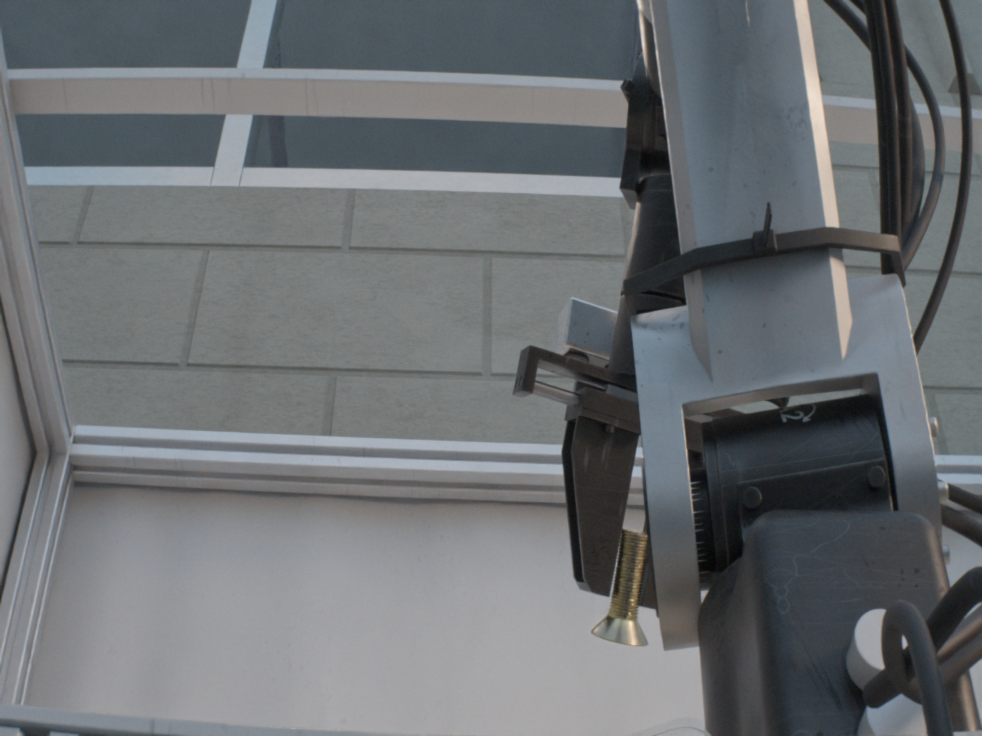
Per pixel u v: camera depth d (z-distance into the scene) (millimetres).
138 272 1855
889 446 397
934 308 477
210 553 1473
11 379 1409
